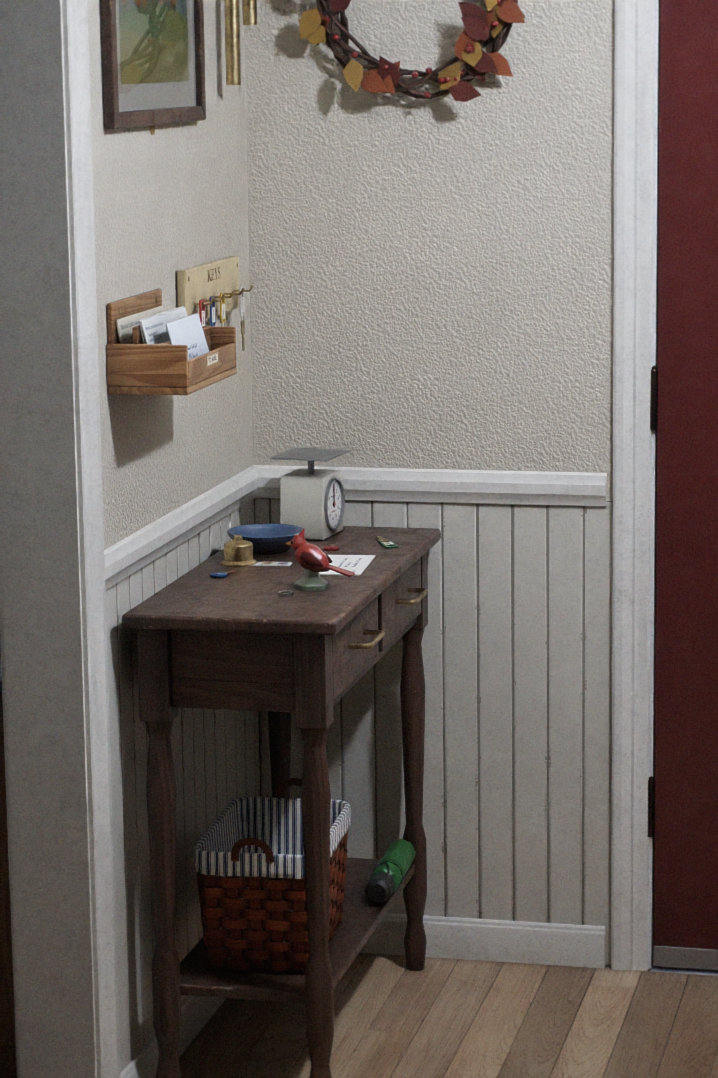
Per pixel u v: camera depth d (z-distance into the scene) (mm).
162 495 4260
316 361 4728
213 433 4535
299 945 4167
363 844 4871
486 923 4837
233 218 4618
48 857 3966
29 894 3983
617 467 4622
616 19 4487
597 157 4551
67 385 3826
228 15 4451
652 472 4627
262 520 4805
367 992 4691
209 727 4563
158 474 4236
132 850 4160
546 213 4588
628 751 4714
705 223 4530
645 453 4614
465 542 4726
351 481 4741
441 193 4624
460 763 4801
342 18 4580
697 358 4574
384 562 4389
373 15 4595
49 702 3920
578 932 4797
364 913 4481
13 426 3856
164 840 4087
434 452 4709
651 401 4594
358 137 4639
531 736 4763
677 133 4513
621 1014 4566
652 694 4698
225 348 4134
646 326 4574
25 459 3861
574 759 4752
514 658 4745
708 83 4487
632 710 4699
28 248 3802
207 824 4568
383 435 4725
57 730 3926
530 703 4752
